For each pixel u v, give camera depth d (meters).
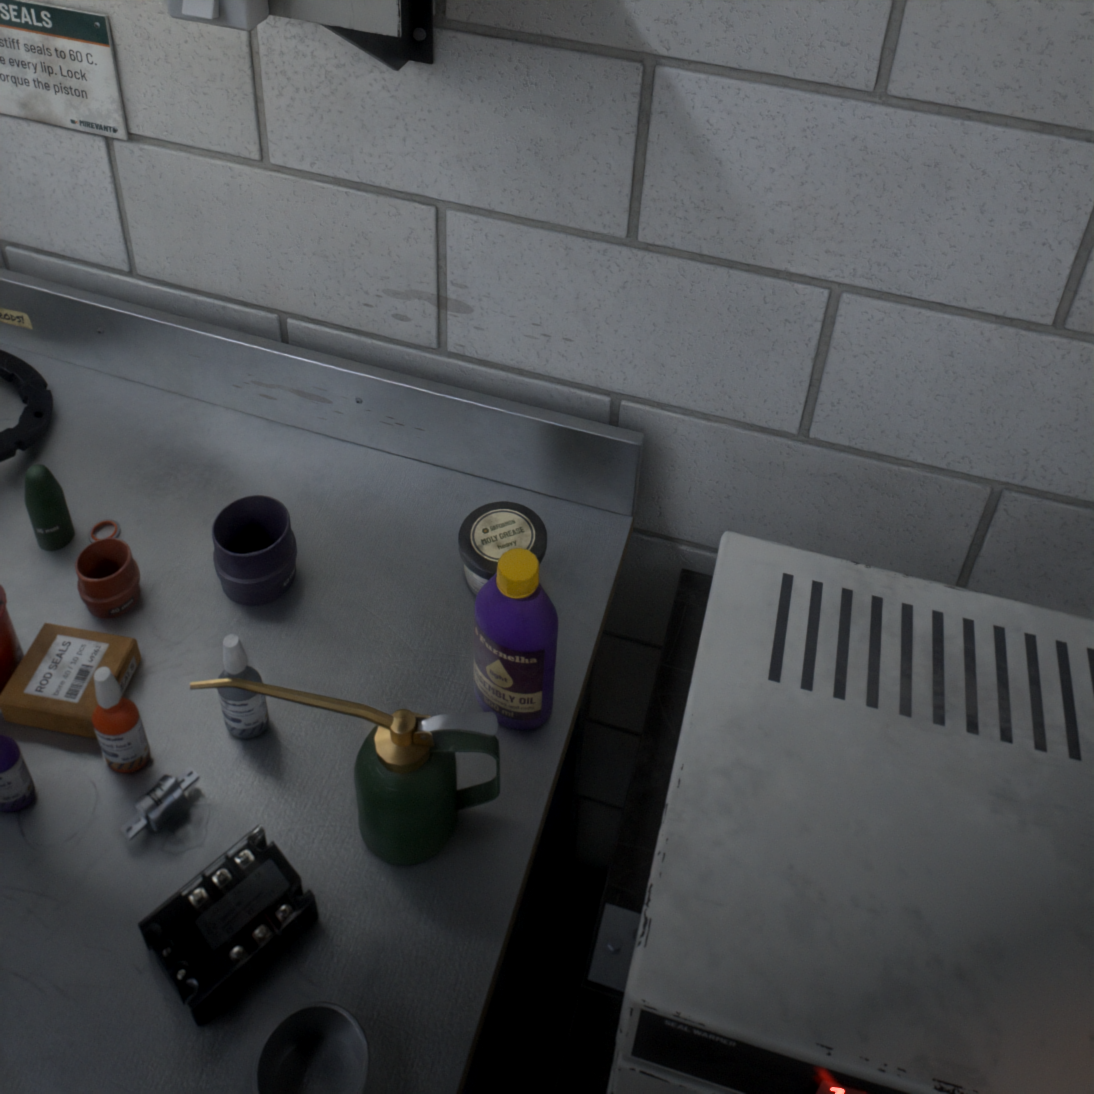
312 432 1.189
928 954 0.544
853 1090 0.503
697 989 0.525
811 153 0.915
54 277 1.265
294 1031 0.671
